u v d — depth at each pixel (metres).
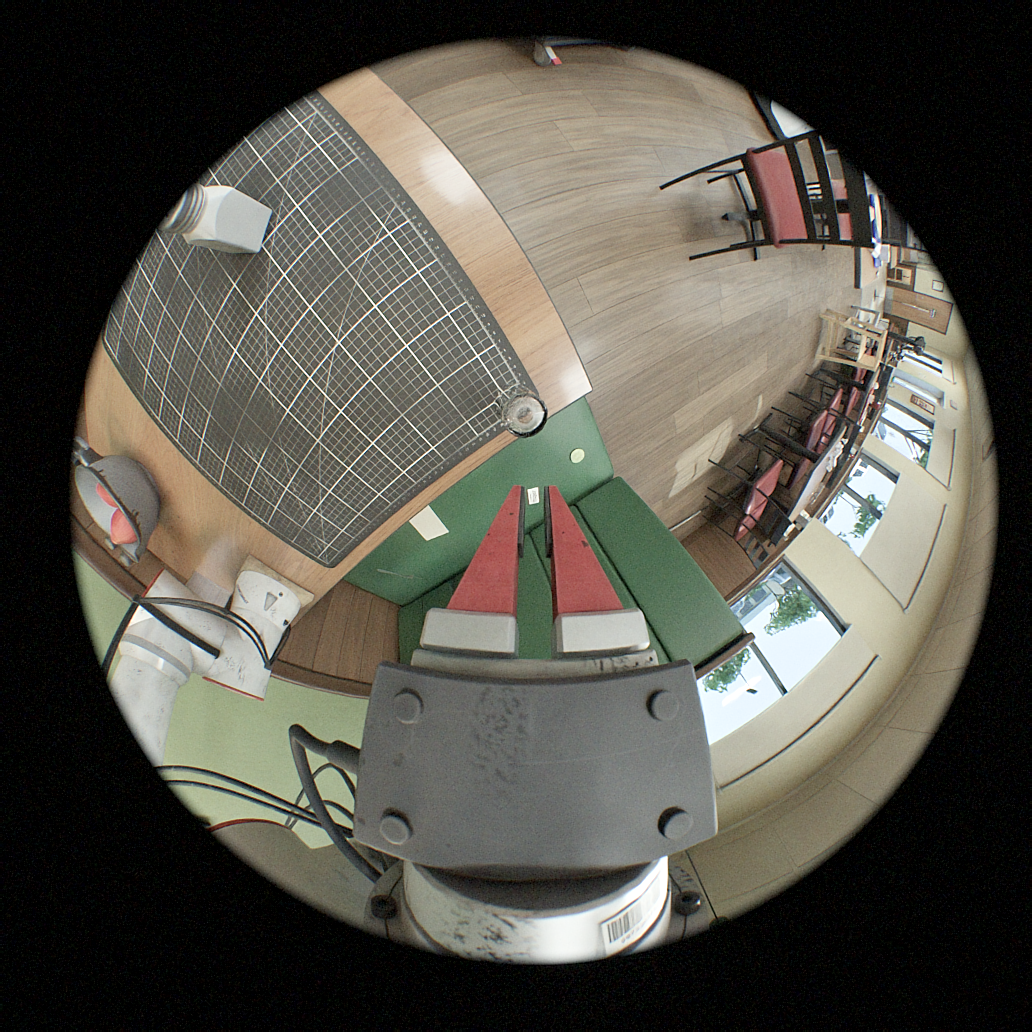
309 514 0.223
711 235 0.506
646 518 0.586
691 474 1.590
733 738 0.844
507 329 0.181
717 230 0.481
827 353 0.961
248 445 0.142
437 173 0.065
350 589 0.714
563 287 0.662
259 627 0.186
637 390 1.027
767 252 0.516
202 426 0.096
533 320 0.181
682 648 0.377
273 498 0.190
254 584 0.210
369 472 0.223
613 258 0.602
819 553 1.234
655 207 0.436
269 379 0.121
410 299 0.137
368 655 0.610
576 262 0.601
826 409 1.053
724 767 0.710
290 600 0.266
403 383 0.182
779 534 1.058
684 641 0.383
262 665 0.159
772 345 0.986
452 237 0.113
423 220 0.094
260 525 0.201
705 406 1.201
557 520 0.084
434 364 0.181
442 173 0.067
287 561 0.253
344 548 0.273
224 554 0.191
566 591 0.062
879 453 0.950
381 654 0.661
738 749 0.754
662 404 1.116
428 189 0.075
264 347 0.102
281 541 0.229
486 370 0.199
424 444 0.226
